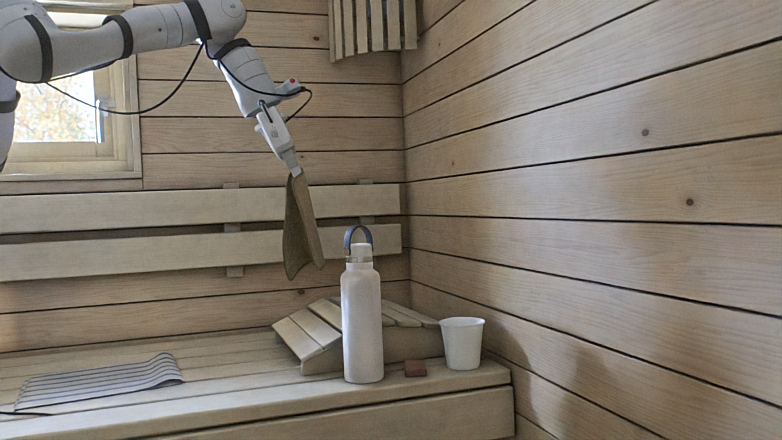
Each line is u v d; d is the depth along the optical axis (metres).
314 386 1.074
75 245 1.400
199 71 1.520
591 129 0.872
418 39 1.487
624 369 0.827
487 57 1.174
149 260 1.448
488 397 1.107
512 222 1.109
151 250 1.449
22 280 1.373
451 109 1.354
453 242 1.379
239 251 1.511
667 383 0.750
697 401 0.705
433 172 1.478
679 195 0.716
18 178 1.395
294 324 1.362
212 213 1.491
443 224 1.432
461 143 1.311
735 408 0.654
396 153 1.679
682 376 0.726
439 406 1.078
